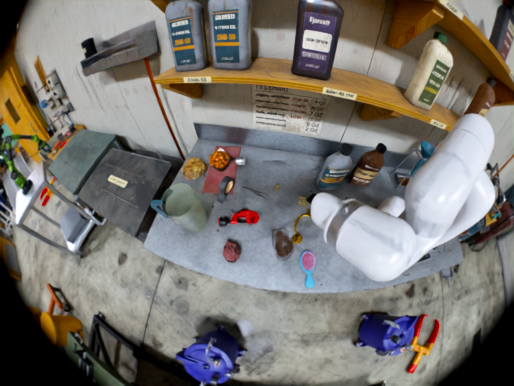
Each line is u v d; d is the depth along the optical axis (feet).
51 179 4.257
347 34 1.248
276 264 1.479
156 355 1.439
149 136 2.947
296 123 2.189
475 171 0.288
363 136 2.145
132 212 1.675
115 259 3.096
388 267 0.345
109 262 2.953
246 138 2.541
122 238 3.641
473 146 0.307
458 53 0.839
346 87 1.146
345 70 1.505
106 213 1.569
